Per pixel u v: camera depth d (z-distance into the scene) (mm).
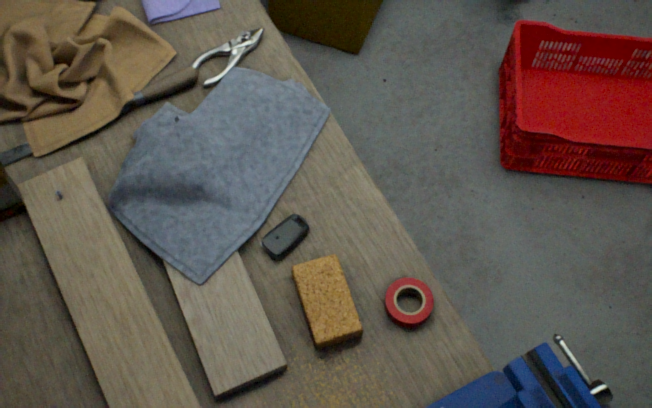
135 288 890
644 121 2130
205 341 859
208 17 1134
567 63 2174
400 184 2028
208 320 872
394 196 2009
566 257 1927
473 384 845
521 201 2008
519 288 1881
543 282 1891
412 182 2032
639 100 2167
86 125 1015
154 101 1053
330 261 903
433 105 2163
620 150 1909
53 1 1136
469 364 871
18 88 1021
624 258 1928
